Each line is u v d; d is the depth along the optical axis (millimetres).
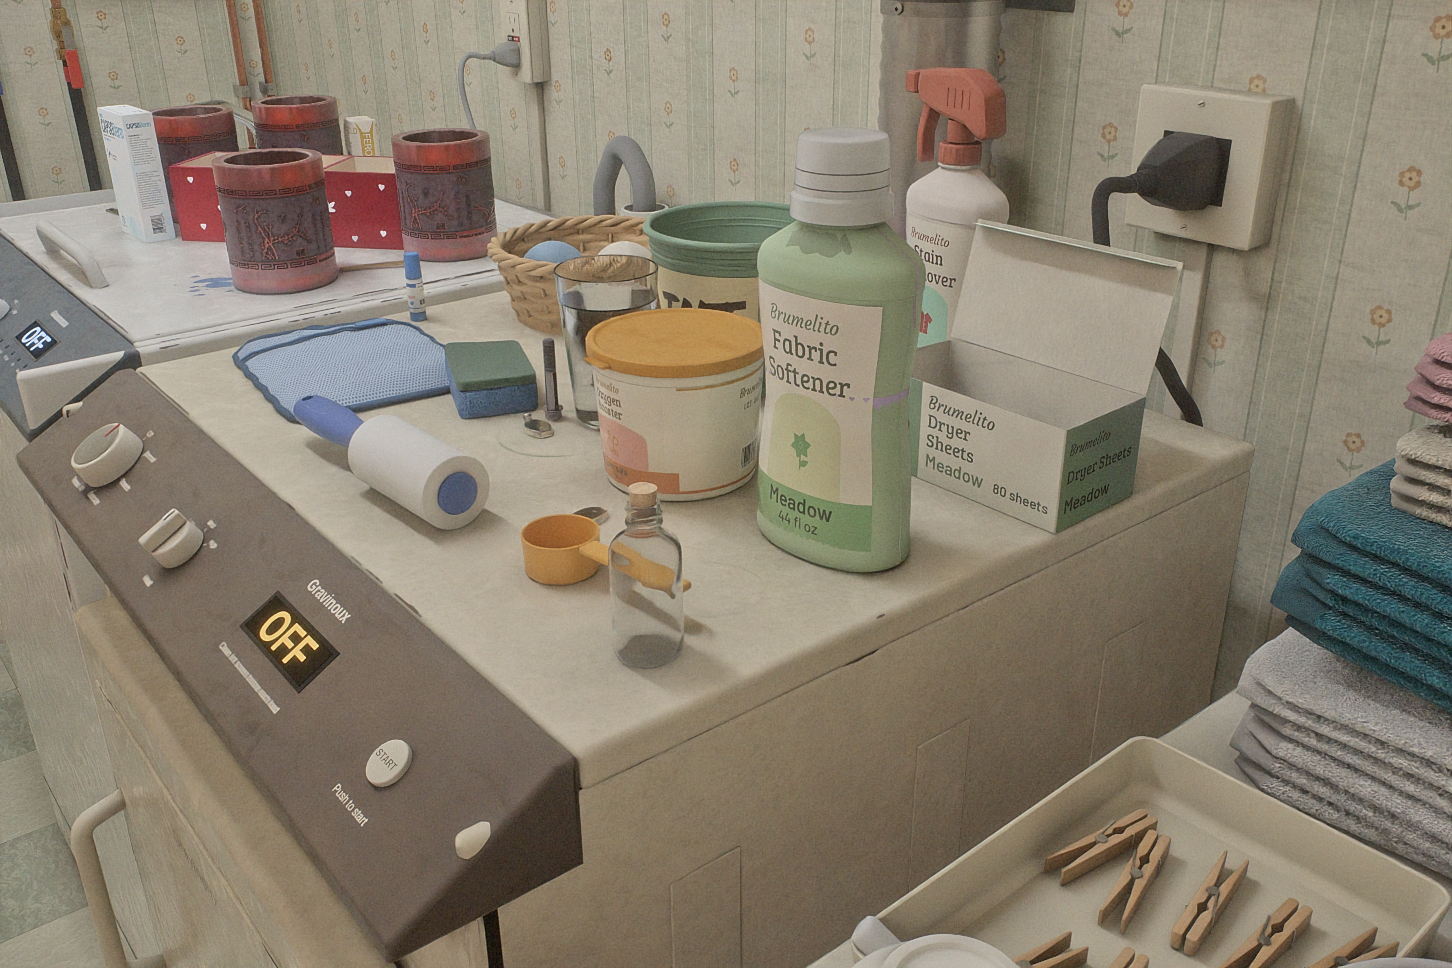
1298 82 976
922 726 809
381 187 1483
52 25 2228
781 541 815
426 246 1454
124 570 908
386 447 864
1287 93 985
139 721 974
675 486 877
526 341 1207
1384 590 646
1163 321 848
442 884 600
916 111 1119
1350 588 652
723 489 890
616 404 865
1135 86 1085
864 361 733
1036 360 920
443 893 599
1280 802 660
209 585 850
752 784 720
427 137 1490
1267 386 1064
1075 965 600
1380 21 919
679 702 668
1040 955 597
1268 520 1096
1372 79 934
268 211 1311
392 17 2121
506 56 1763
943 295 1015
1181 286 1089
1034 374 924
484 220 1466
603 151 1616
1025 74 1169
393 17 2118
